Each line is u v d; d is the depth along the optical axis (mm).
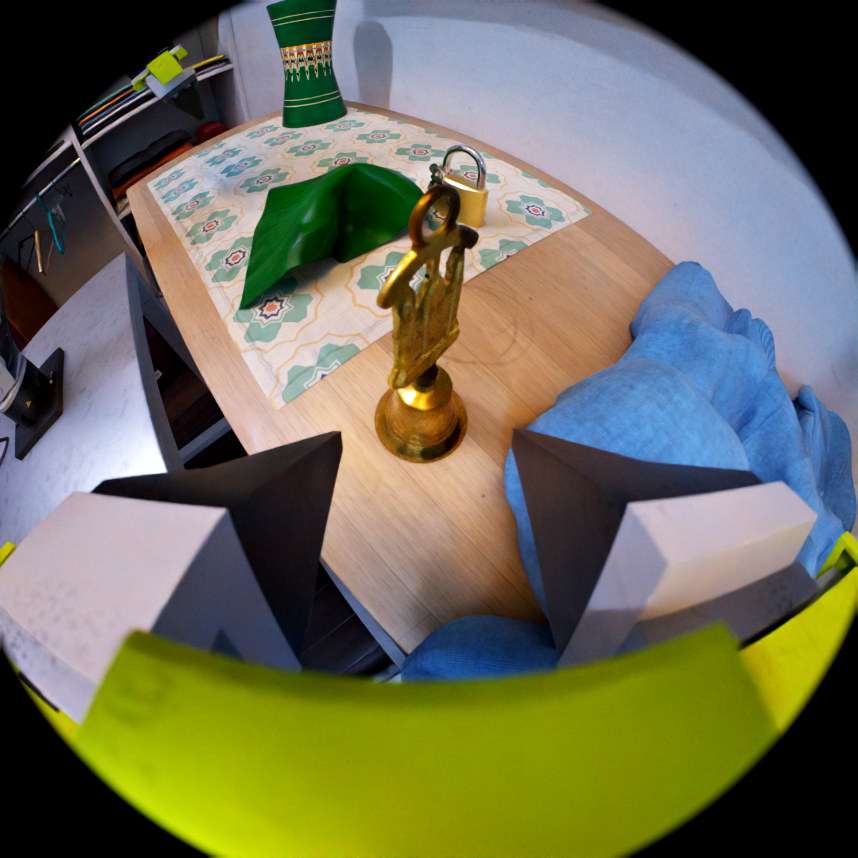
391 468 199
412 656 136
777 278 191
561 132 280
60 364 336
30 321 565
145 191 339
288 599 55
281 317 235
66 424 311
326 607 1001
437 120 384
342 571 178
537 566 143
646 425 125
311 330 231
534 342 235
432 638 134
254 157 345
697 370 160
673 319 179
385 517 190
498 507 194
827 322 157
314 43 248
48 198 487
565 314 247
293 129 383
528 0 136
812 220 115
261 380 216
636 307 257
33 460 287
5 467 276
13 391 237
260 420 207
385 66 338
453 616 172
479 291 250
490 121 332
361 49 323
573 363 231
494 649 110
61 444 300
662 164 221
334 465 93
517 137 327
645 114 188
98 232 802
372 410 212
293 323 233
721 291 264
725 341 152
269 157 341
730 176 167
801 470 130
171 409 1217
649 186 253
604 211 315
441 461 202
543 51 196
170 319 621
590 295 257
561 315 246
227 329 231
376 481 196
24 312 532
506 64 239
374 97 412
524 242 275
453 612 172
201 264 259
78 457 297
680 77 122
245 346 225
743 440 175
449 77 303
